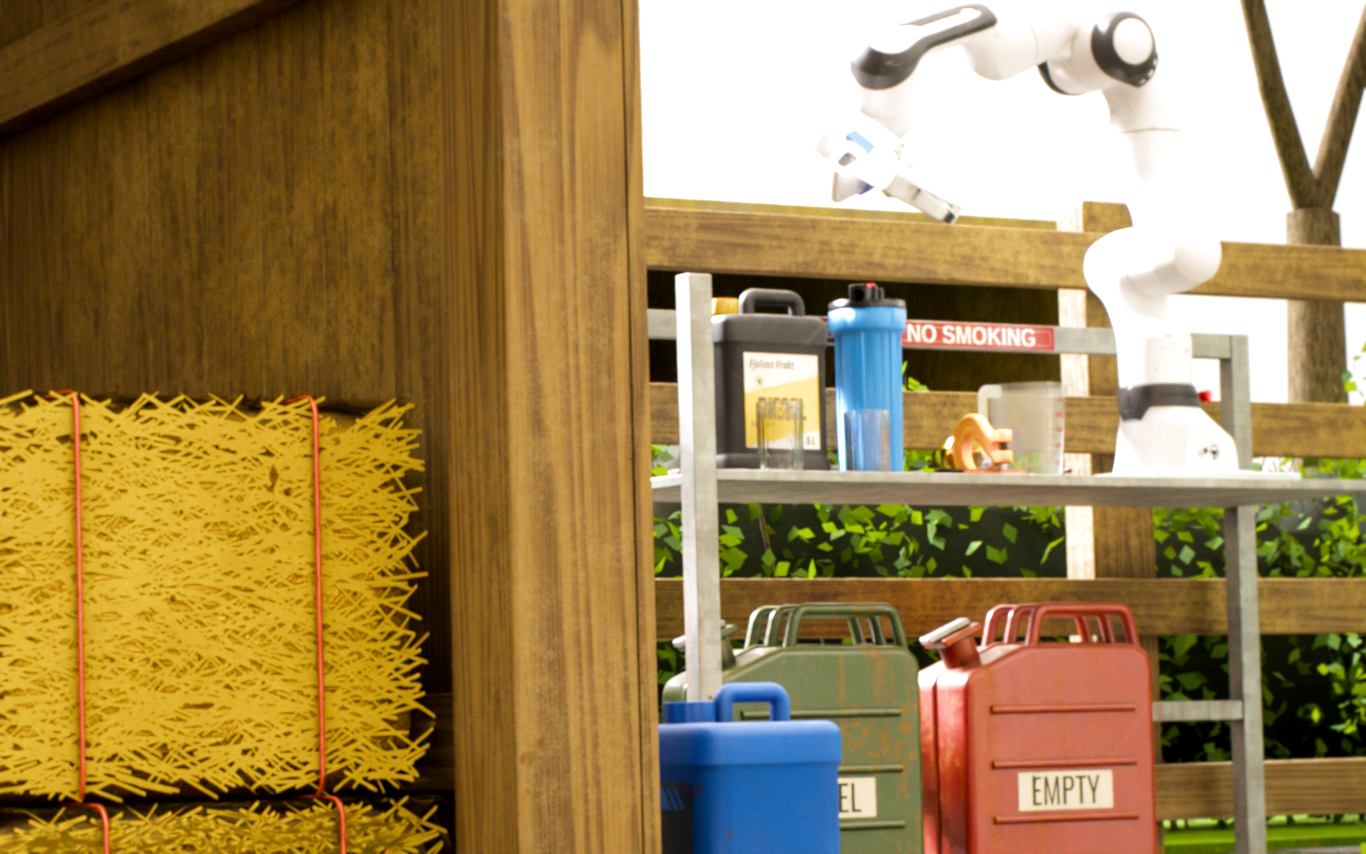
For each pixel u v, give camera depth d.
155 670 3.048
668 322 5.274
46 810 3.087
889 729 5.118
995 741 5.210
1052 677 5.265
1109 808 5.301
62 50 4.137
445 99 3.113
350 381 3.558
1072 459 5.835
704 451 4.854
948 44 5.263
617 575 3.046
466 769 3.072
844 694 5.087
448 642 3.367
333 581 3.129
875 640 5.209
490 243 3.038
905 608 5.553
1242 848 5.748
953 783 5.218
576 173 3.050
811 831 3.925
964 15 5.293
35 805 3.054
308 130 3.648
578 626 3.025
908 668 5.138
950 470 5.143
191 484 3.073
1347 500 9.053
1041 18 5.369
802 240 5.502
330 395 3.599
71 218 4.233
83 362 4.197
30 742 2.991
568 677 3.018
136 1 3.938
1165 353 5.429
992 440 5.201
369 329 3.520
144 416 3.056
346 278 3.567
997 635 5.636
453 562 3.095
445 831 3.151
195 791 3.093
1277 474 5.407
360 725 3.133
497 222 3.027
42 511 3.009
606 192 3.063
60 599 3.011
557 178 3.041
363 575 3.144
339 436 3.140
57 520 3.014
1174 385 5.425
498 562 3.022
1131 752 5.327
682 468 4.872
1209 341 5.759
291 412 3.120
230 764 3.084
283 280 3.700
